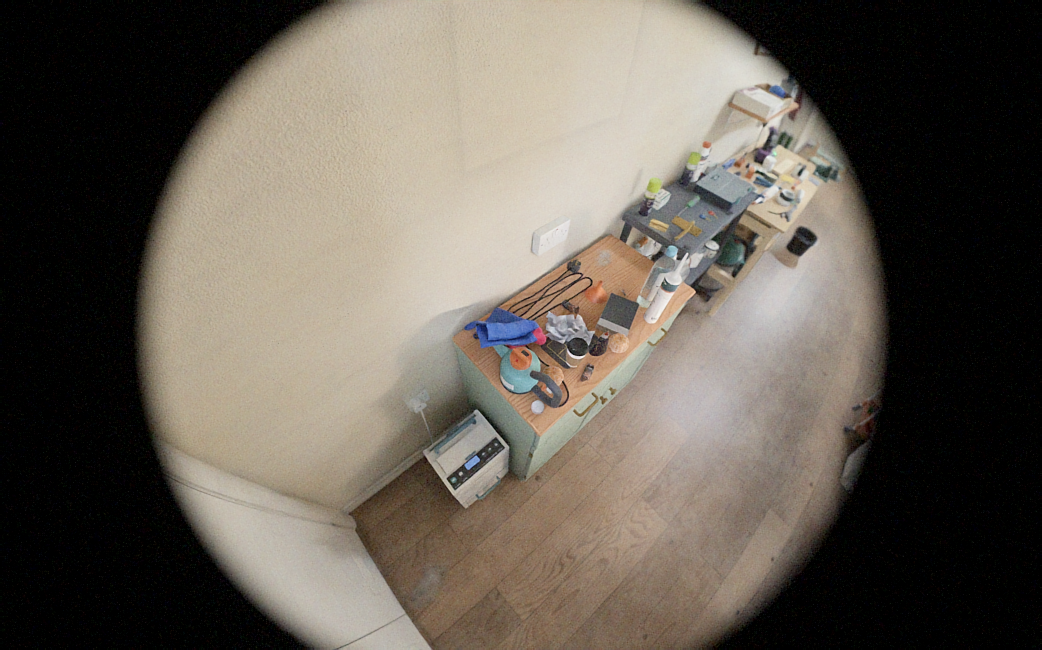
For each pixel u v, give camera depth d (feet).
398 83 1.729
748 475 5.457
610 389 4.623
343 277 2.346
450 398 4.936
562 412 3.238
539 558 4.765
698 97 4.088
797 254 8.935
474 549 4.820
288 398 2.698
